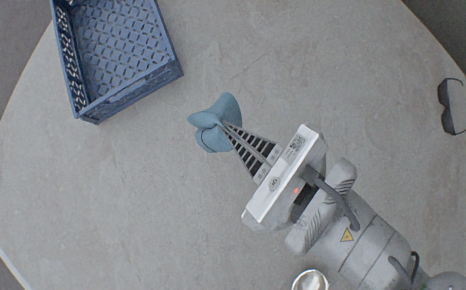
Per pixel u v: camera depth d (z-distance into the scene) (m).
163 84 0.716
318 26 0.732
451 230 0.710
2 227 0.708
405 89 0.726
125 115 0.722
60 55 0.599
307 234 0.253
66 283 0.703
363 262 0.255
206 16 0.732
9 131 0.720
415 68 0.729
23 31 1.504
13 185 0.713
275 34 0.731
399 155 0.719
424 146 0.720
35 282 0.702
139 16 0.724
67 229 0.709
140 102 0.723
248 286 0.706
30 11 1.510
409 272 0.265
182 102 0.723
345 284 0.705
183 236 0.710
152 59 0.719
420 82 0.728
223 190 0.715
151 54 0.720
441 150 0.720
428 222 0.712
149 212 0.713
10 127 0.720
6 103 1.485
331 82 0.726
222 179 0.716
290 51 0.729
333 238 0.276
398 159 0.719
